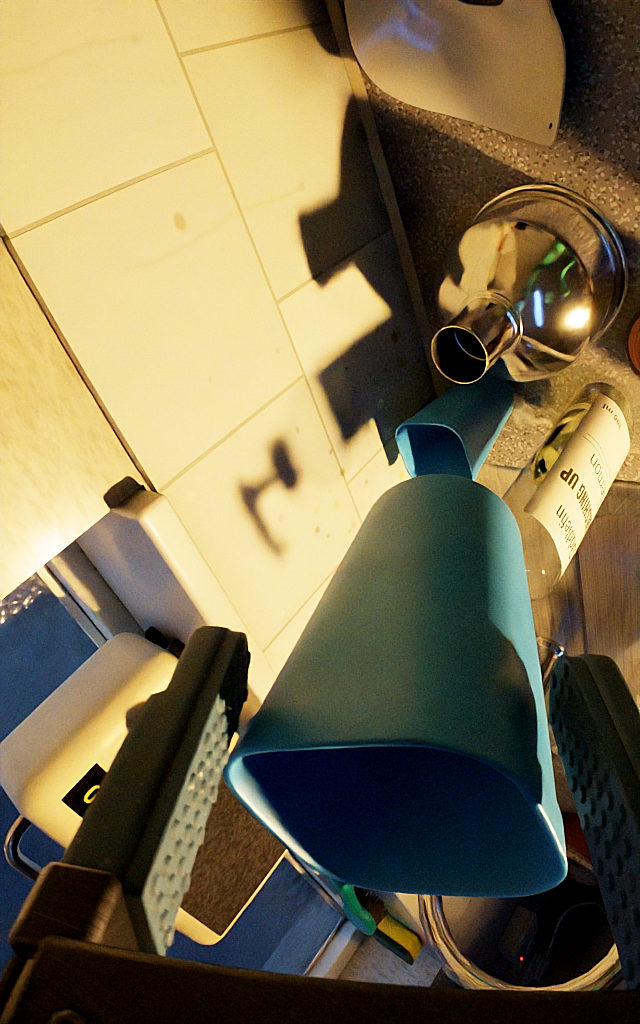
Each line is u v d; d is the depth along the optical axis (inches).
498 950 39.08
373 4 12.75
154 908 2.75
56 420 11.47
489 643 4.51
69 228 10.69
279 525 16.16
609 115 12.49
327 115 15.06
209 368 13.64
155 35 11.12
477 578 5.16
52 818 13.83
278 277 14.76
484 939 36.06
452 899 30.33
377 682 4.23
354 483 18.35
